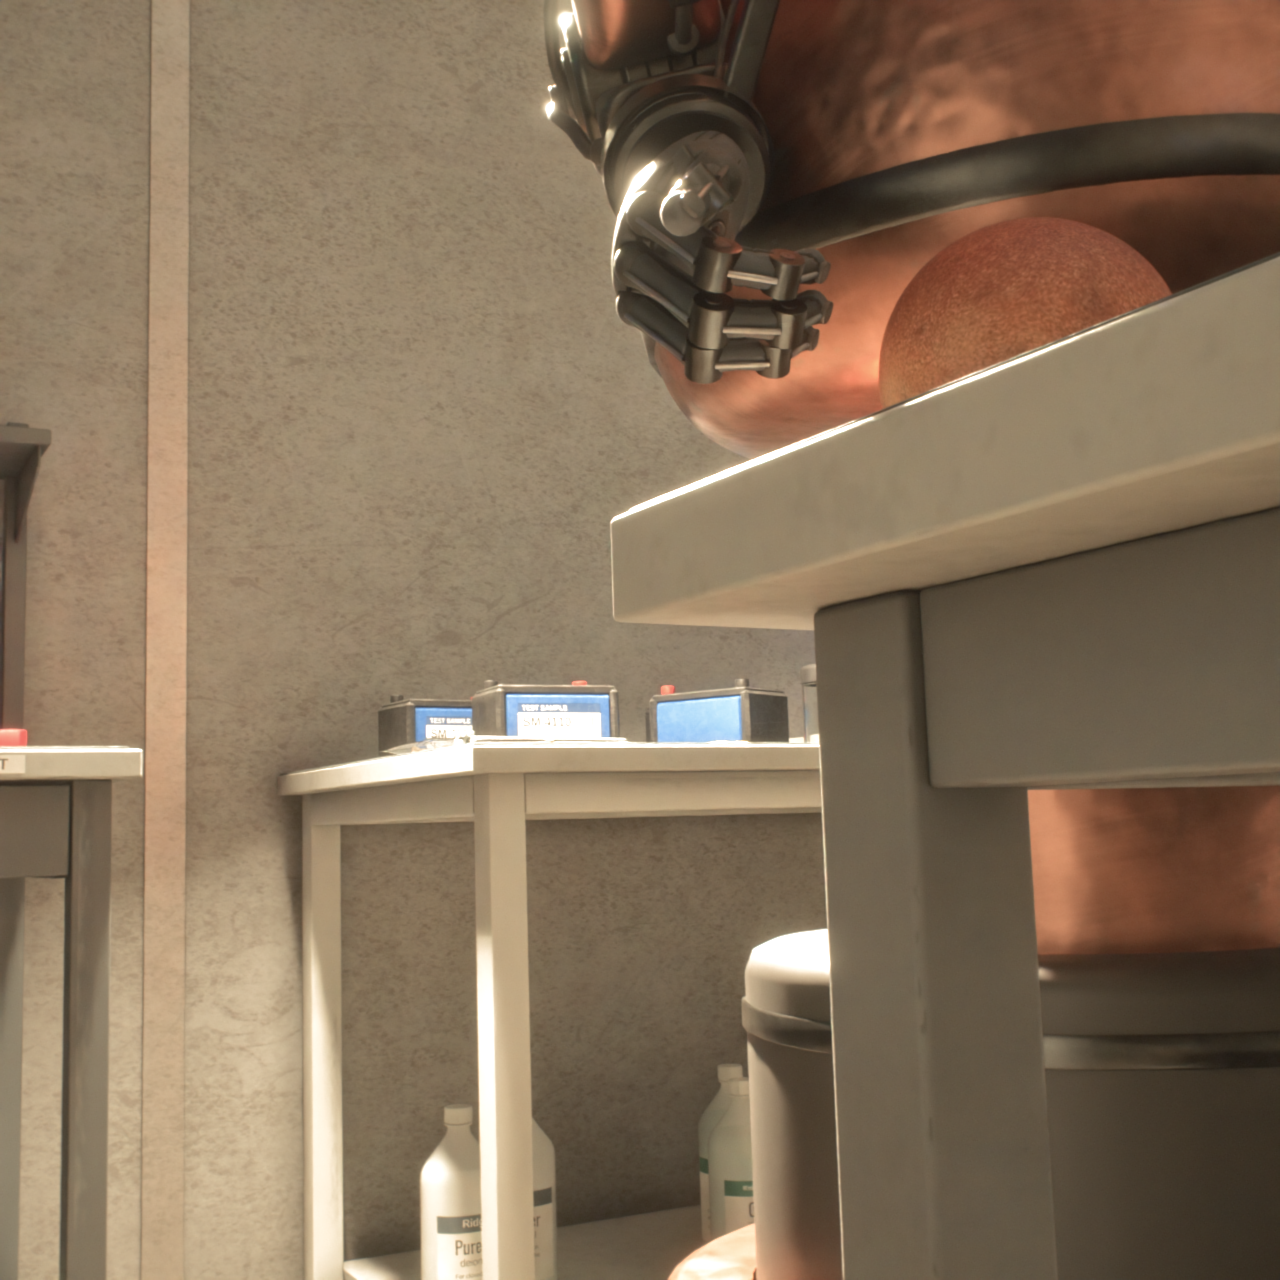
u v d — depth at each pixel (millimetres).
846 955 419
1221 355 268
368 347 2275
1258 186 565
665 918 2388
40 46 2105
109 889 1448
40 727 1998
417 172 2347
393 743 1978
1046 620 366
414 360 2306
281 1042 2092
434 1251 1746
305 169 2263
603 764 1615
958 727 391
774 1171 655
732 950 2436
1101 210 570
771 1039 655
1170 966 565
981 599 386
